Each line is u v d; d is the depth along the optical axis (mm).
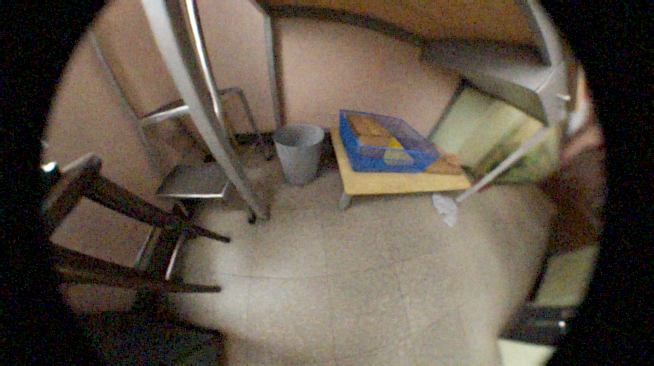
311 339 267
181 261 344
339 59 523
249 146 883
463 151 753
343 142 648
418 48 436
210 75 200
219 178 366
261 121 778
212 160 686
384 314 323
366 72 580
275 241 478
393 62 521
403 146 700
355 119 600
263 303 326
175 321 203
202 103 147
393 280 404
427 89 628
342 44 460
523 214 677
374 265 444
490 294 298
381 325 298
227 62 447
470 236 526
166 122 335
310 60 520
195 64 109
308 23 371
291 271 412
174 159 406
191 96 129
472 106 536
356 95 696
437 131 881
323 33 414
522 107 219
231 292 327
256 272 391
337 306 344
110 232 136
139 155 241
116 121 144
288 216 558
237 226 494
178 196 304
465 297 320
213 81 215
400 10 218
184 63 92
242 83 558
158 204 324
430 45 356
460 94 573
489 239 505
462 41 221
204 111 155
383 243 507
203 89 141
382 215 600
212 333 207
